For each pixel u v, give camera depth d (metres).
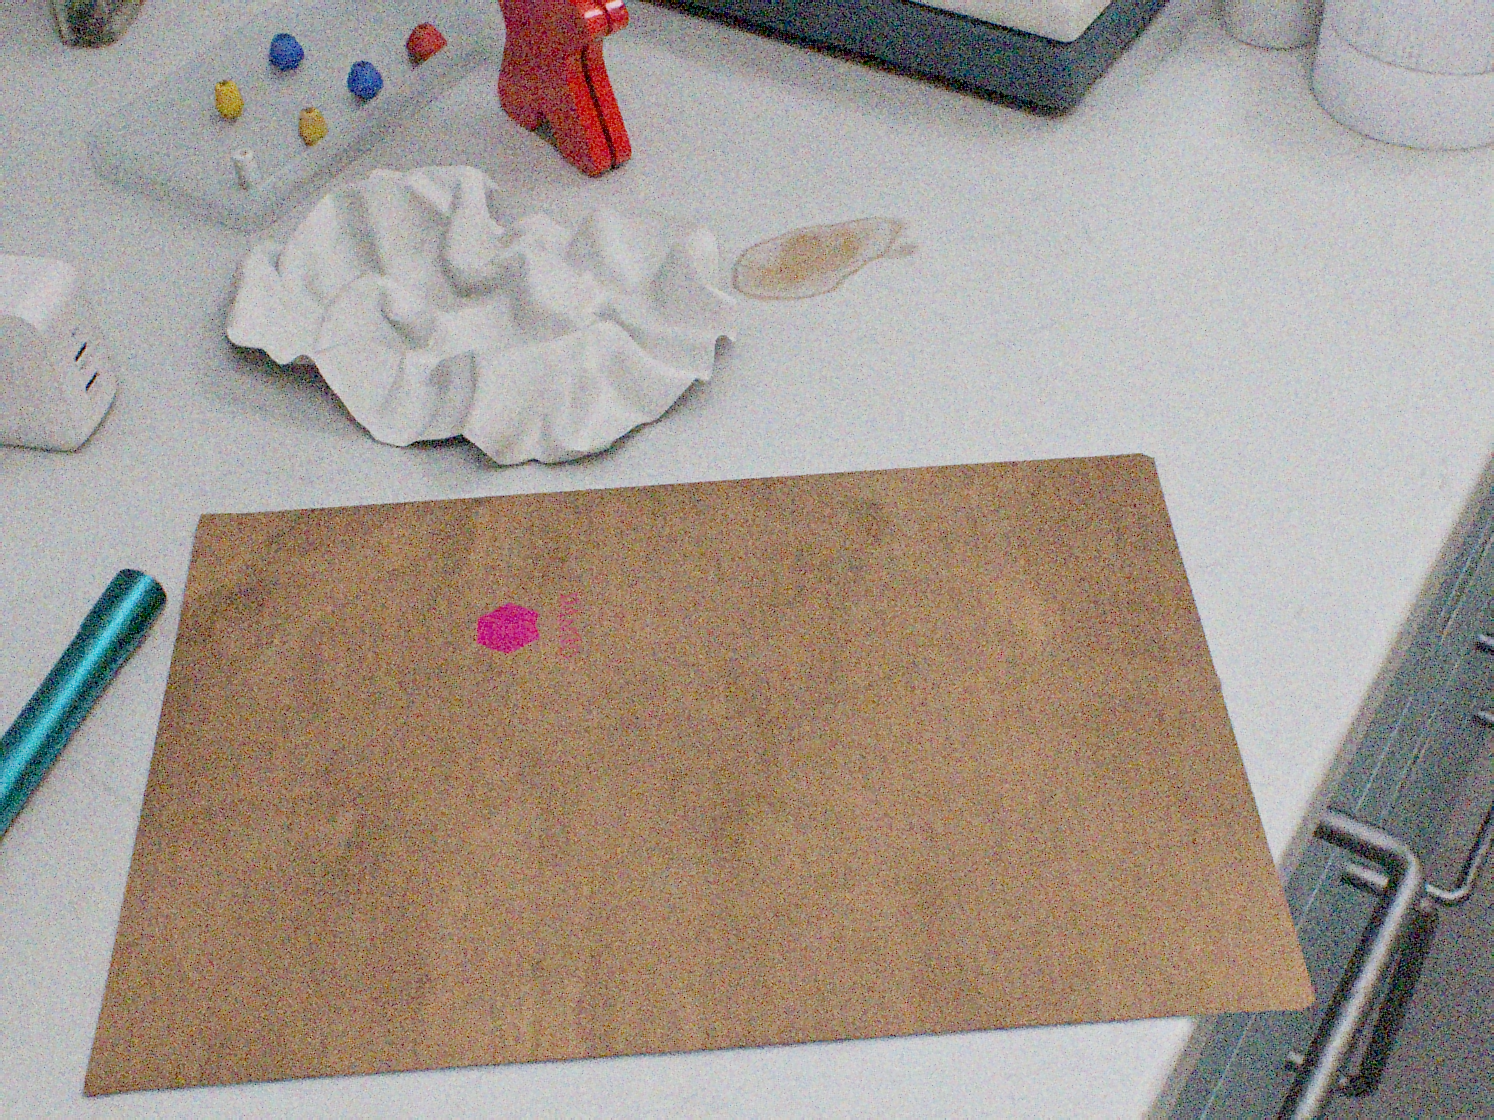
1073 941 0.426
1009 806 0.453
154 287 0.609
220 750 0.473
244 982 0.426
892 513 0.523
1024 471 0.532
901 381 0.564
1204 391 0.555
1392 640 0.489
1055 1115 0.398
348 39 0.703
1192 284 0.591
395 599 0.507
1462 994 1.413
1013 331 0.578
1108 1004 0.414
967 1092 0.403
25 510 0.538
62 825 0.460
